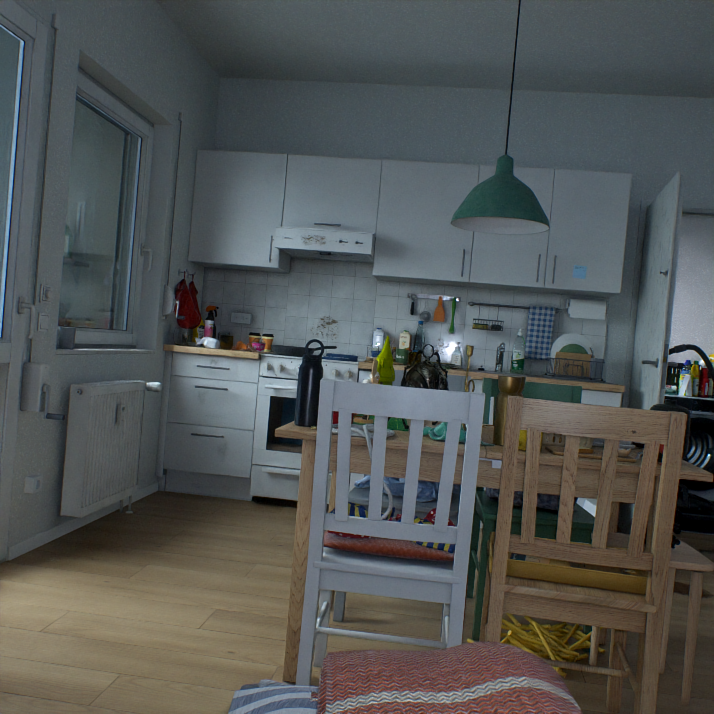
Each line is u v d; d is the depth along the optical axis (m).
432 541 1.838
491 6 3.670
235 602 2.779
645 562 1.753
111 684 2.065
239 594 2.868
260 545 3.561
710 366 5.140
